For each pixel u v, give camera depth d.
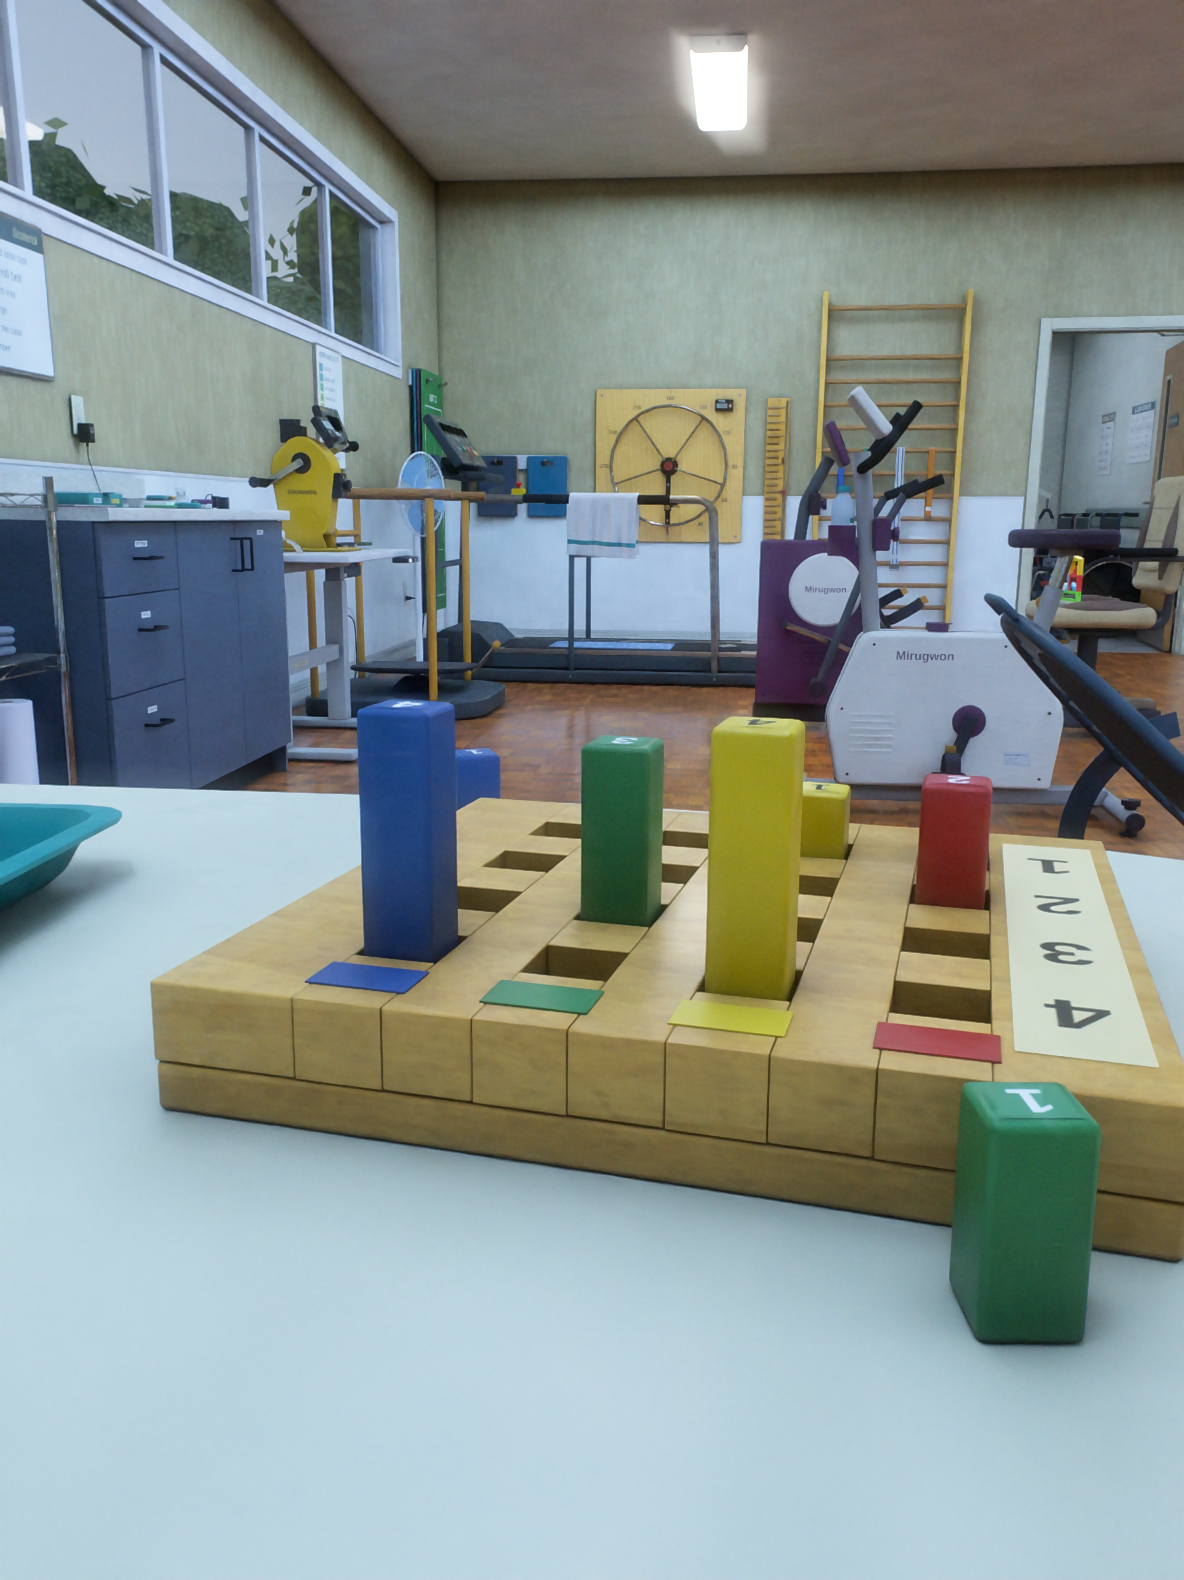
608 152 7.922
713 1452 0.221
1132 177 8.209
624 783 0.379
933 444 8.654
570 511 6.891
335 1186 0.307
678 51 6.216
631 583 9.045
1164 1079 0.283
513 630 9.195
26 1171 0.313
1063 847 0.481
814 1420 0.229
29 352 3.801
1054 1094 0.253
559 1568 0.197
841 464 5.290
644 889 0.384
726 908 0.328
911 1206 0.292
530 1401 0.233
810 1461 0.220
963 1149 0.258
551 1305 0.261
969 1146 0.254
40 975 0.445
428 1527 0.205
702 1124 0.302
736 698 6.562
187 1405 0.232
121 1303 0.262
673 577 9.006
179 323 4.823
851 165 8.188
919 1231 0.290
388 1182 0.309
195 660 3.778
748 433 8.763
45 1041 0.390
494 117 7.255
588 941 0.371
